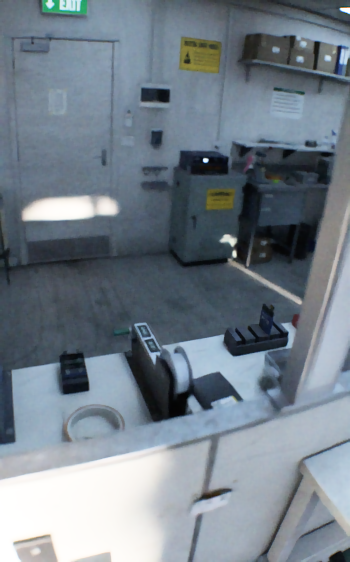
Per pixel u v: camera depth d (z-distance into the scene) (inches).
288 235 170.95
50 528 17.04
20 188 134.66
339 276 15.97
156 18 120.95
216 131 150.22
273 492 23.51
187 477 18.91
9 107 118.86
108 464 16.05
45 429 22.27
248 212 154.18
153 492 18.49
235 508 22.63
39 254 146.88
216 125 149.03
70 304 123.82
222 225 149.91
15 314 116.16
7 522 15.78
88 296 129.12
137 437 17.15
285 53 133.84
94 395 25.20
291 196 147.23
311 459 22.54
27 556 16.80
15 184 131.23
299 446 21.76
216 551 25.04
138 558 21.52
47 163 132.71
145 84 129.84
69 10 110.31
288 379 19.50
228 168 141.89
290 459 22.13
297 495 23.78
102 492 17.04
